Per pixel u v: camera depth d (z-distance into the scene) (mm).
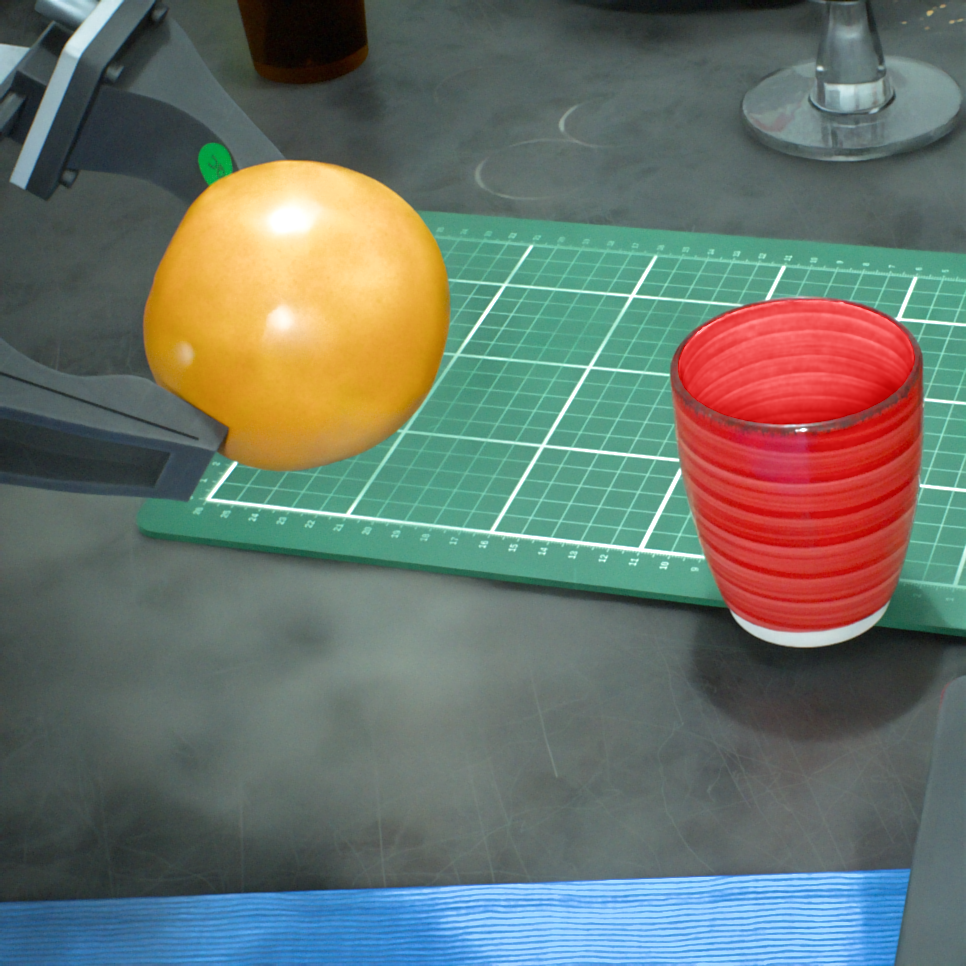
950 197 945
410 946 620
